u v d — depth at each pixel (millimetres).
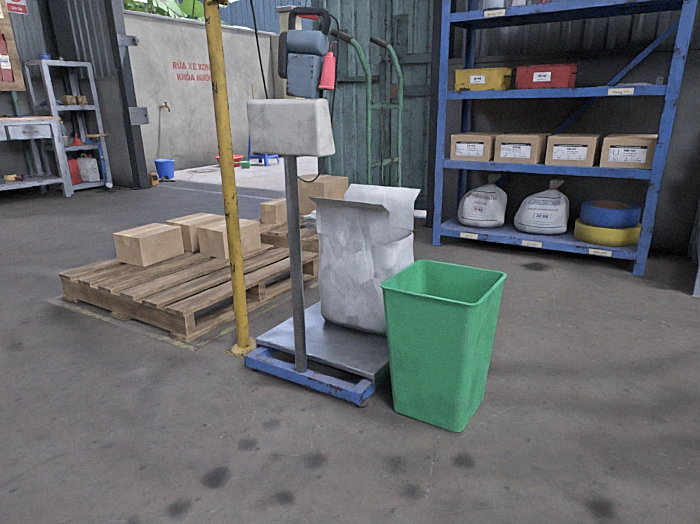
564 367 1778
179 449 1390
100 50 5386
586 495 1213
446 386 1395
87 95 5539
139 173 5465
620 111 2930
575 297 2390
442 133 3022
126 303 2178
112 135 5507
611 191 3069
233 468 1315
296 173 1439
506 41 3247
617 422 1479
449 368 1368
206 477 1286
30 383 1734
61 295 2512
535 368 1773
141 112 5369
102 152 5689
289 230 1487
